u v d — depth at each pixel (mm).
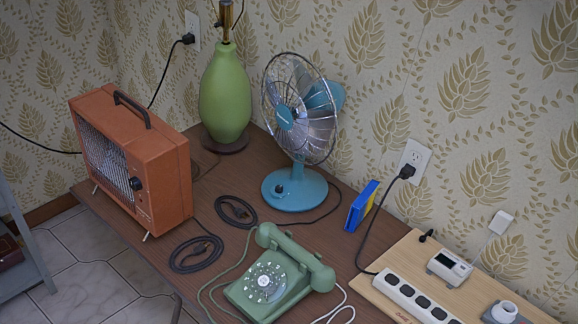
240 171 1425
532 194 1045
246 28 1391
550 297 1151
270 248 1135
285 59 1347
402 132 1200
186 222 1292
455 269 1168
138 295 2065
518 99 960
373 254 1257
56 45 1825
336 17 1157
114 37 1944
